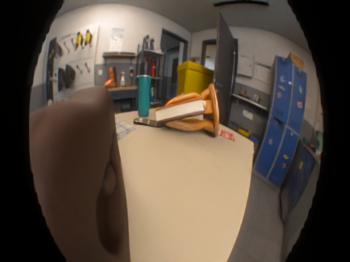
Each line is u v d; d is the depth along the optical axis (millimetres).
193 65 1546
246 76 1428
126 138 307
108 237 55
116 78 1426
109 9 821
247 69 1306
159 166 230
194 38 2367
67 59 540
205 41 2084
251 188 962
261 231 404
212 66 6412
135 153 253
